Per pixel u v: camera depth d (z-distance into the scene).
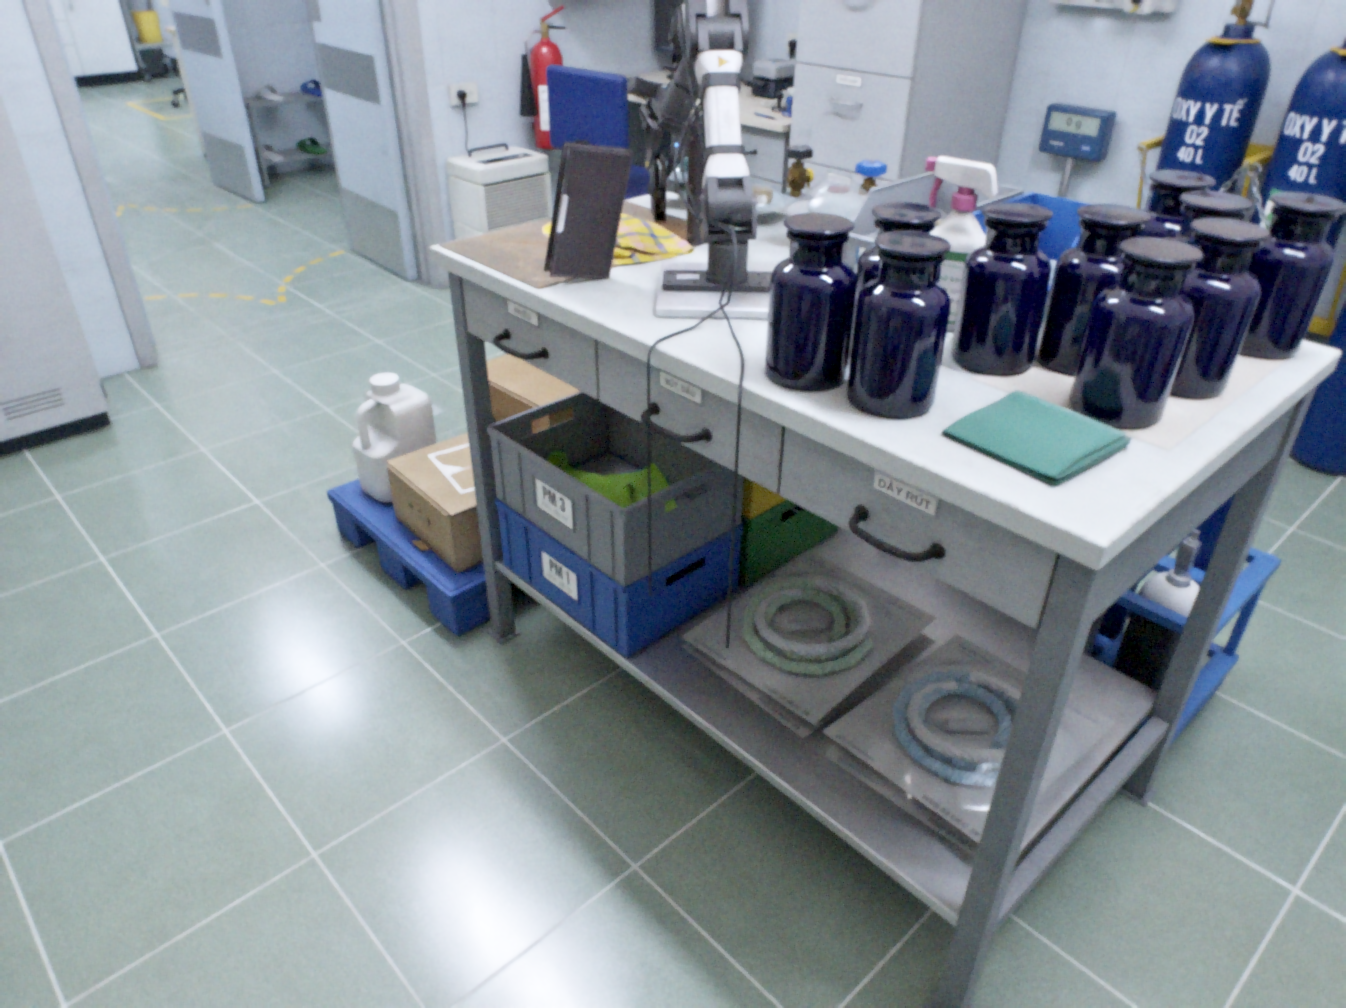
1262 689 2.035
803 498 1.245
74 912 1.573
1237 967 1.504
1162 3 2.851
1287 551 2.468
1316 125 2.499
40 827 1.715
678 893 1.609
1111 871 1.651
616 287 1.511
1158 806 1.771
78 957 1.506
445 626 2.193
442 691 2.014
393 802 1.767
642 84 1.793
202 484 2.714
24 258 2.649
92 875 1.632
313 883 1.621
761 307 1.398
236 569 2.373
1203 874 1.648
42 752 1.865
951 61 3.026
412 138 3.780
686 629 1.848
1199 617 1.561
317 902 1.591
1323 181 2.543
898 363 1.091
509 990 1.465
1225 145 2.700
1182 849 1.691
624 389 1.452
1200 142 2.714
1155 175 1.323
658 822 1.733
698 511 1.741
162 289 4.047
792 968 1.498
